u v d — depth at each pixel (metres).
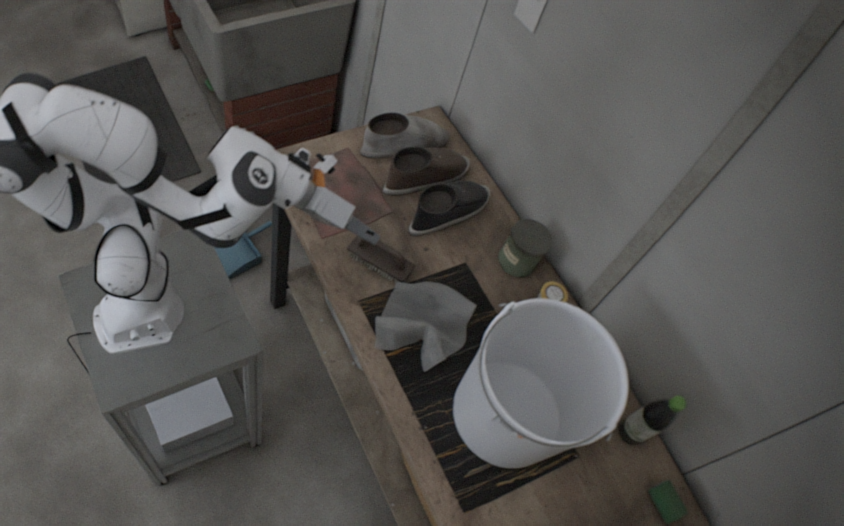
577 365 1.279
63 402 2.297
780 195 0.887
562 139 1.398
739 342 1.056
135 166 0.962
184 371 1.438
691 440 1.247
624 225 1.286
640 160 1.181
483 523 1.257
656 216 1.179
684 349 1.207
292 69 2.325
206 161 2.879
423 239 1.624
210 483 2.144
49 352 2.401
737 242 1.003
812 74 0.766
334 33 2.232
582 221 1.422
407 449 1.345
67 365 2.373
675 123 1.062
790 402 0.965
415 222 1.584
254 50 2.171
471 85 1.686
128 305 1.396
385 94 2.218
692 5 0.932
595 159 1.311
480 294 1.538
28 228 2.702
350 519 2.074
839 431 0.872
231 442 2.080
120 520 2.078
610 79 1.186
